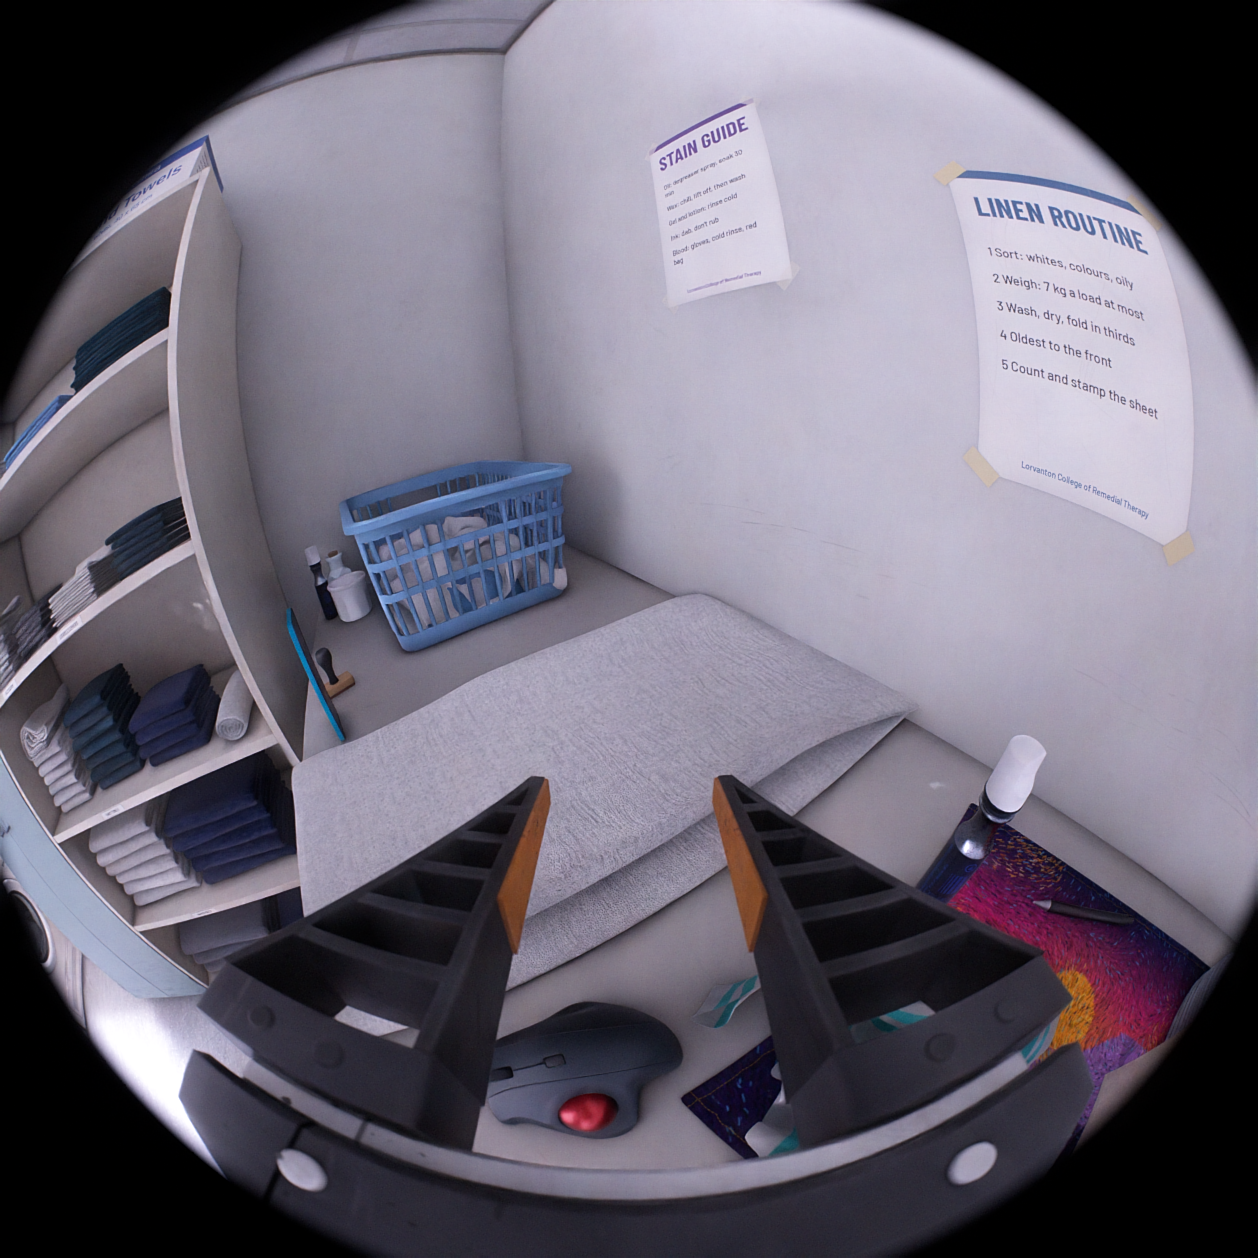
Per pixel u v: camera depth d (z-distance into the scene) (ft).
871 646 1.442
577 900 0.913
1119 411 0.431
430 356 2.720
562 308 2.250
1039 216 0.285
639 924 0.882
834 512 1.389
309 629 2.989
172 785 1.447
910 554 1.193
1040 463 0.713
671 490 2.102
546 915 0.877
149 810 1.579
